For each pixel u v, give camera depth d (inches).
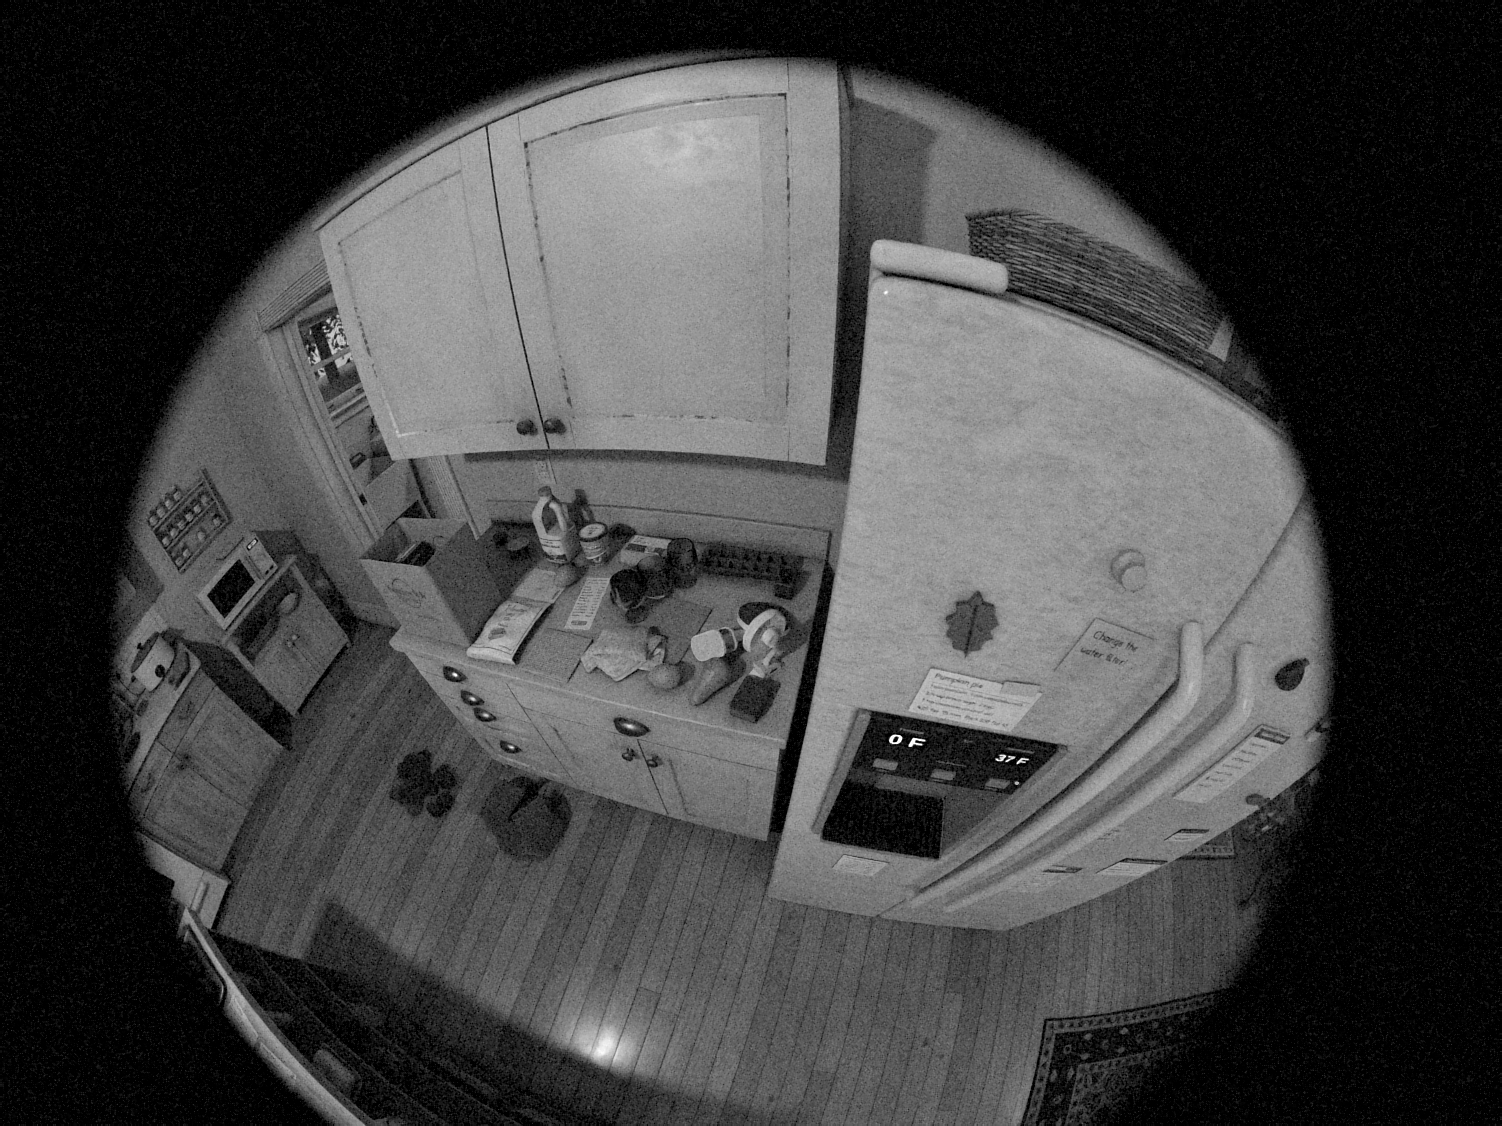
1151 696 13.58
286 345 43.63
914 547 12.86
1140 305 10.37
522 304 25.95
